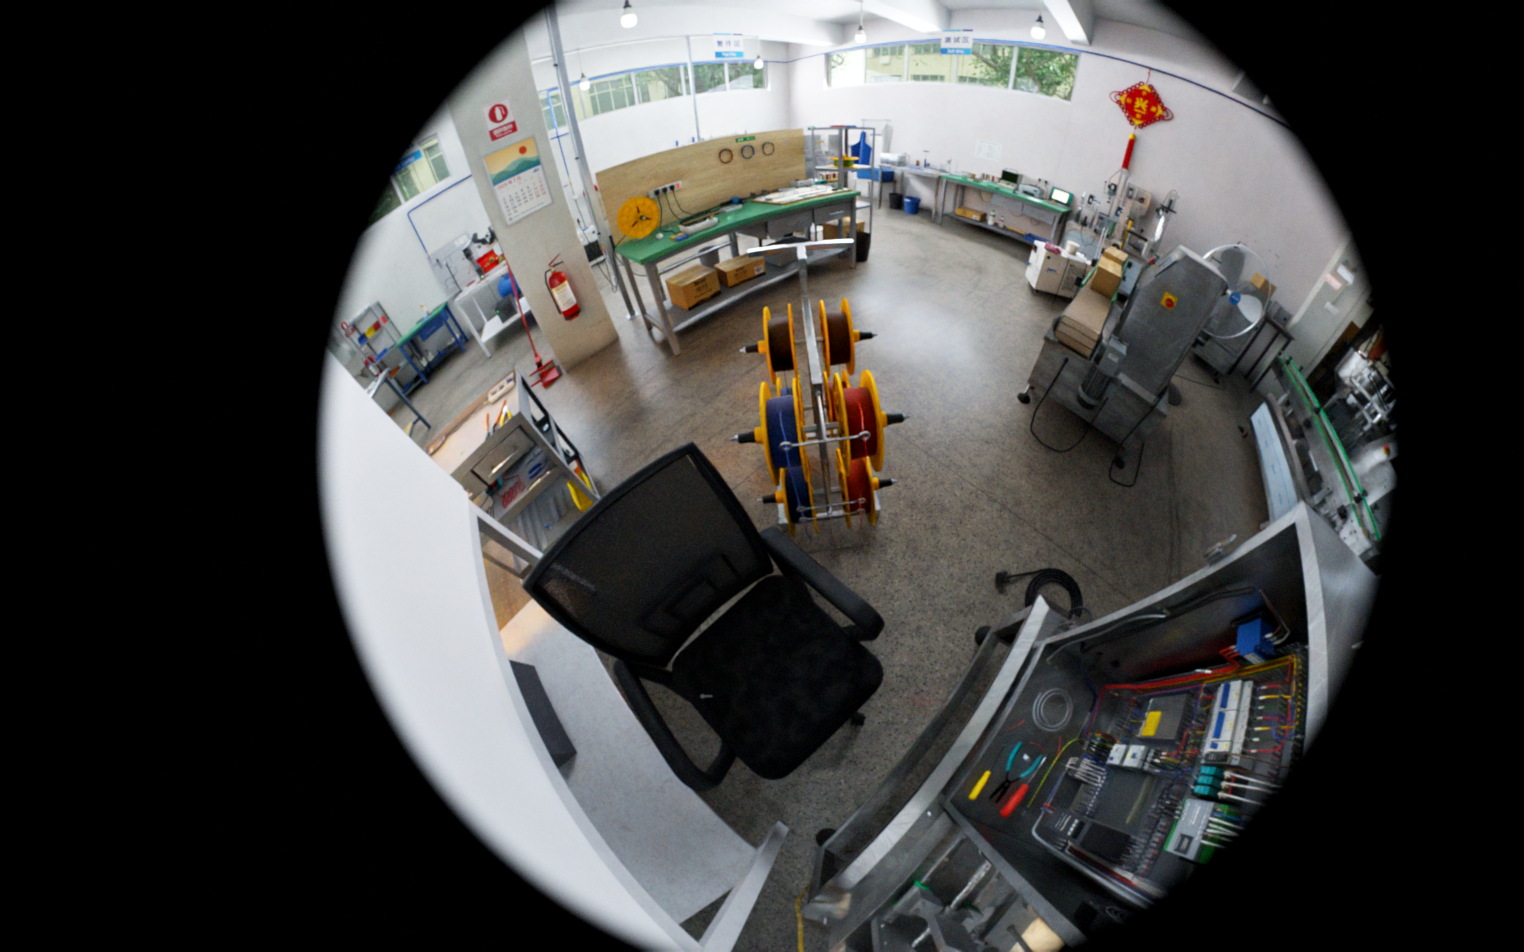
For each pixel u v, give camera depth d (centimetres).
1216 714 25.0
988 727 59.7
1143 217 272.3
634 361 223.2
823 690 73.3
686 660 75.3
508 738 25.3
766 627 83.1
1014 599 127.6
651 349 231.6
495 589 110.1
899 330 242.3
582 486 119.0
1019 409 195.9
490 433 78.1
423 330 204.5
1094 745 48.7
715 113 399.2
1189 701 34.2
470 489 72.7
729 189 227.8
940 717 88.9
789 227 230.3
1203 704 30.9
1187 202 215.5
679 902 35.2
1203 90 110.8
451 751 13.7
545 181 121.1
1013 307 278.0
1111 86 182.0
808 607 87.8
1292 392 133.9
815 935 40.4
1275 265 165.6
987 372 216.1
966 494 159.6
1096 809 35.2
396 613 18.3
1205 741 24.6
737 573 82.7
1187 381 235.4
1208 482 162.1
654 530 60.7
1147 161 220.2
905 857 39.5
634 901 15.7
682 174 189.2
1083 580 130.4
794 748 63.3
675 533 64.1
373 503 21.7
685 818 56.4
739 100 407.3
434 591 29.8
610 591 55.0
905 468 168.3
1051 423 189.8
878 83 364.8
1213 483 161.5
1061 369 161.4
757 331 240.5
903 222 432.9
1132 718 47.1
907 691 106.6
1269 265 172.3
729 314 257.9
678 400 196.0
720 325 247.7
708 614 82.6
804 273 103.0
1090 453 176.2
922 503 156.5
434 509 40.9
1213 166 162.3
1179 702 38.1
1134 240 301.2
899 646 117.6
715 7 177.1
